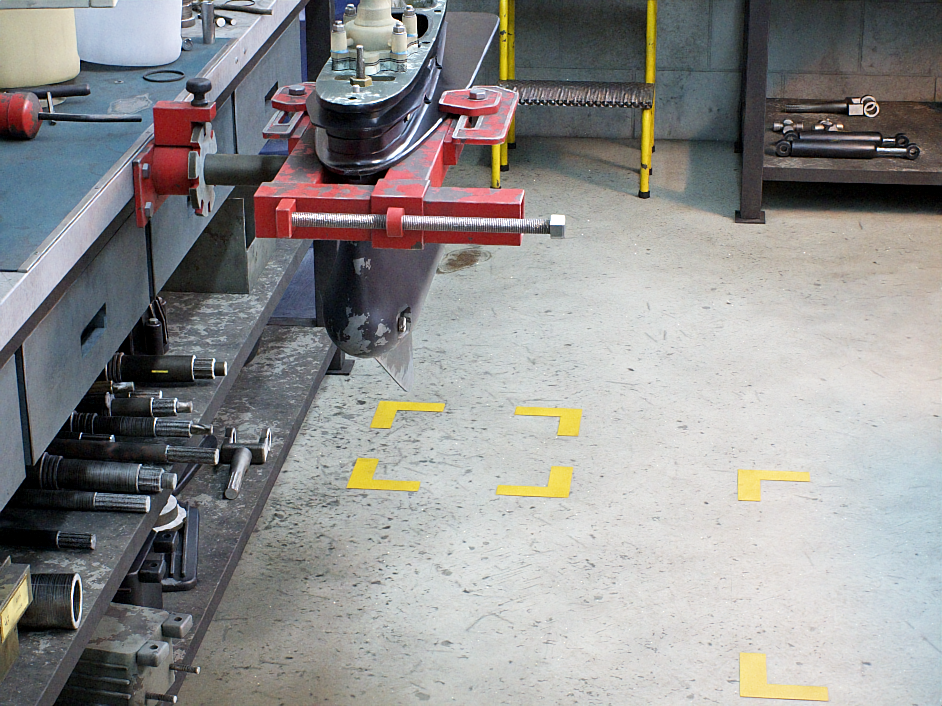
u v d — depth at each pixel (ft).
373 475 12.671
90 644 9.423
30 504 9.248
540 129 19.381
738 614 11.062
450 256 16.350
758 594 11.264
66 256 7.689
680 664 10.589
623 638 10.835
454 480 12.600
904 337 14.717
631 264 16.157
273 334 13.930
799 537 11.881
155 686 9.595
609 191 17.873
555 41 19.062
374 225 7.579
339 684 10.424
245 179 8.738
